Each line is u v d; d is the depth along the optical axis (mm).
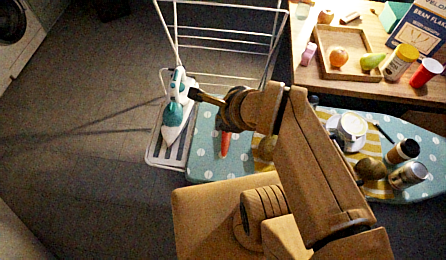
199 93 354
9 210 1480
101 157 1724
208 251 492
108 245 1433
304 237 192
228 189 563
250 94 314
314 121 239
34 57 2216
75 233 1458
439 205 1597
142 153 1750
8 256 1039
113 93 2016
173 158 824
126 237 1461
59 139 1786
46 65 2165
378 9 1216
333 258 157
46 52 2252
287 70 1237
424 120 1020
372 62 926
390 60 921
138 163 1711
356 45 1054
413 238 1486
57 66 2161
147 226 1499
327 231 170
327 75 936
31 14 2130
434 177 784
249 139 844
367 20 1162
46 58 2211
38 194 1571
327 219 174
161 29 2438
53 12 2439
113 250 1420
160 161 817
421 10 890
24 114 1889
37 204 1537
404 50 873
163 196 1599
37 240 1408
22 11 1983
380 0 2274
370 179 745
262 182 573
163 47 2305
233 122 361
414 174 668
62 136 1799
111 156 1731
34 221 1482
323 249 168
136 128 1853
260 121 256
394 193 754
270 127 256
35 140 1775
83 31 2411
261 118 254
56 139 1785
